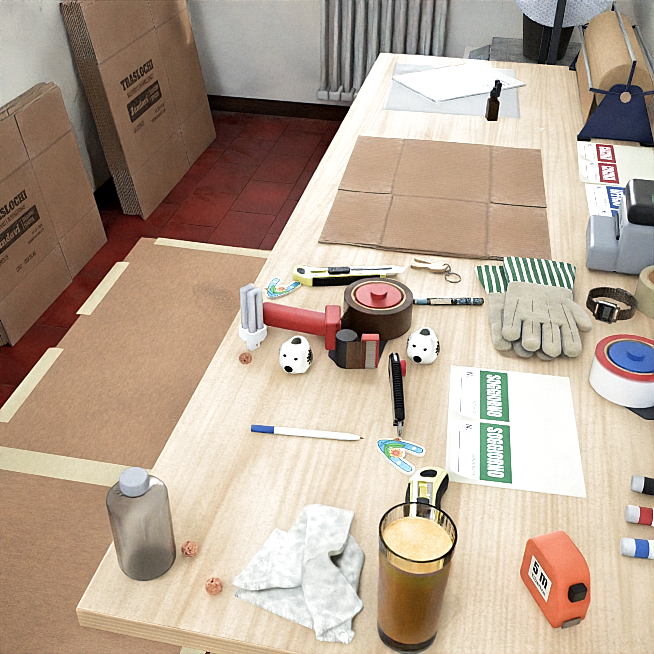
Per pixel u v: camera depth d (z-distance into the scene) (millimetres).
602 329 1228
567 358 1166
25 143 2493
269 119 4038
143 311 2598
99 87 2860
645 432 1037
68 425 2146
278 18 3812
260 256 2898
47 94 2604
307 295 1298
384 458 993
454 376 1125
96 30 2786
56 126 2655
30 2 2559
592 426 1046
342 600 796
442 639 787
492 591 834
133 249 2931
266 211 3200
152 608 812
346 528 854
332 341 1161
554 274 1295
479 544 884
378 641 784
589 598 788
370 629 795
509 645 782
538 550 797
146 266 2832
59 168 2673
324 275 1316
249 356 1137
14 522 1869
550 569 780
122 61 2960
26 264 2500
